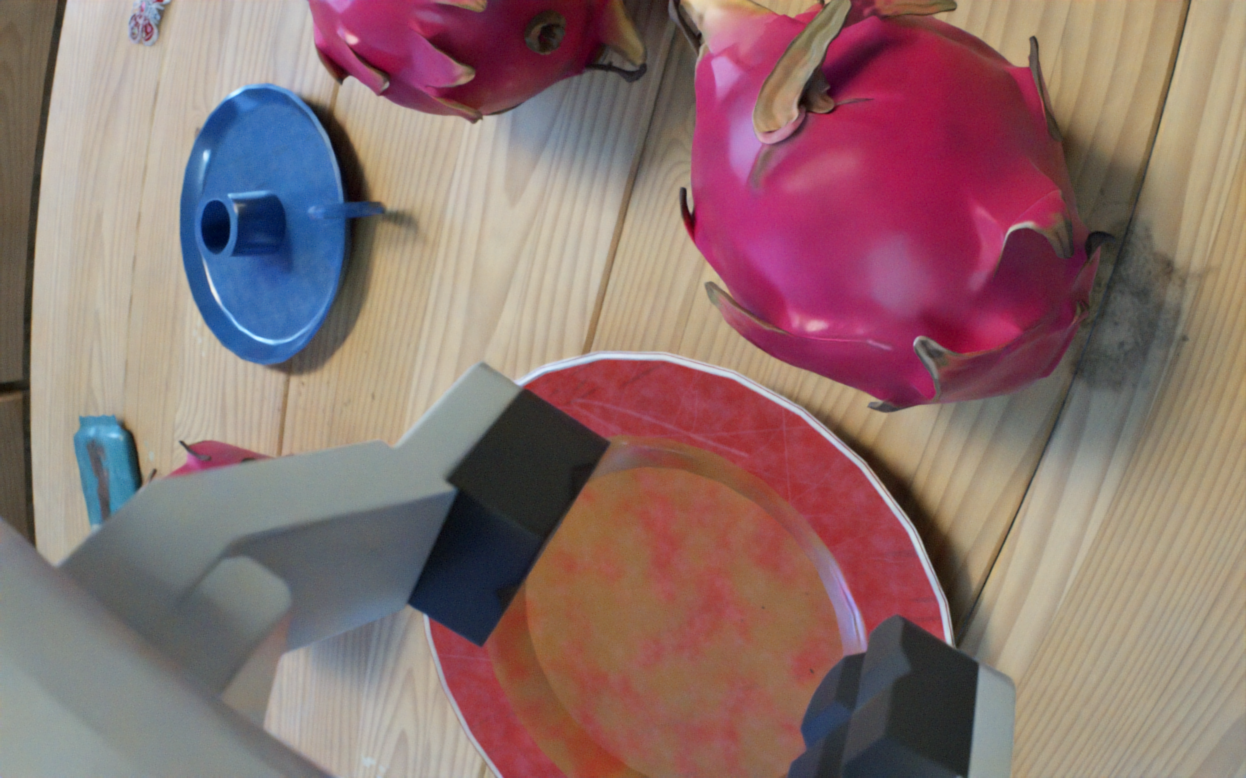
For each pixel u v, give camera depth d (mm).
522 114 316
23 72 789
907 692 76
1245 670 219
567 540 332
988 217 168
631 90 293
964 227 171
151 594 52
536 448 79
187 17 413
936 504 264
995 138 171
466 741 388
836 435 277
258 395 421
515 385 84
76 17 479
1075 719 250
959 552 263
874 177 171
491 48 238
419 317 357
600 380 295
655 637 319
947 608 246
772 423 267
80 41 478
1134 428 230
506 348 337
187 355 450
